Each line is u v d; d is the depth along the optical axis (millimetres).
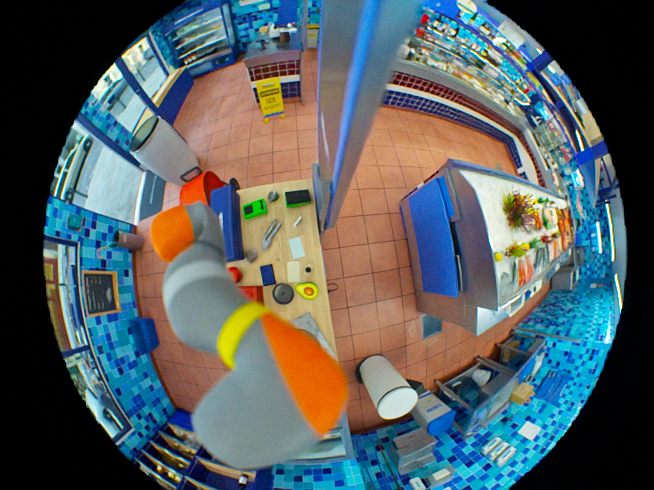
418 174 2004
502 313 1004
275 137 1836
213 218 320
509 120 1632
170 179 1373
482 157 2257
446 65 1278
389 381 1221
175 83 1225
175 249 268
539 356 1132
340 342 1725
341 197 486
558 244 1066
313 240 902
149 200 1555
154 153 921
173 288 180
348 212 1850
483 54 767
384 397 1070
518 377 1039
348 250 1816
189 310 171
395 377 1266
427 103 1859
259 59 1059
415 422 1520
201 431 83
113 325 811
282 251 880
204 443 76
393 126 2043
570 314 1030
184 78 1383
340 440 1046
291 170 1822
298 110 1907
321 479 800
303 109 1916
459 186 1025
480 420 877
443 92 1561
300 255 888
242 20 942
